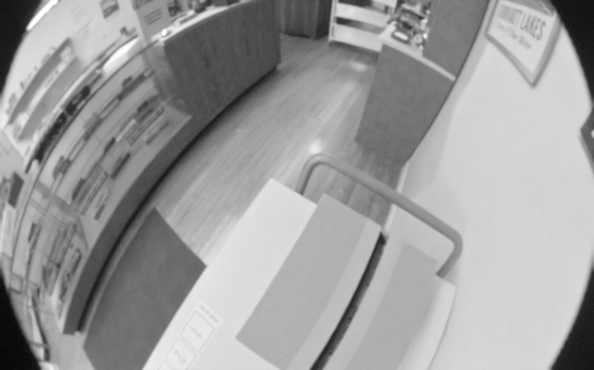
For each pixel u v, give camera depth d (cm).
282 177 140.3
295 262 21.9
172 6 323.9
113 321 77.6
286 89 191.7
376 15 198.2
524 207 17.1
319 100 183.0
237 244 32.7
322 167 144.7
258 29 145.6
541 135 13.5
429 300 26.8
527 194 16.8
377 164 146.9
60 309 44.0
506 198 23.6
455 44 58.8
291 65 218.4
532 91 15.3
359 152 152.1
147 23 78.9
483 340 13.9
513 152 23.5
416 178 100.8
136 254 107.1
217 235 119.1
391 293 19.7
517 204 19.4
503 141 28.3
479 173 38.0
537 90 13.3
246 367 22.4
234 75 155.4
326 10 232.6
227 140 157.5
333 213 24.8
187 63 107.0
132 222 119.5
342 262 21.8
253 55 161.7
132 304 88.7
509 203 22.2
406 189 113.1
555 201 8.7
